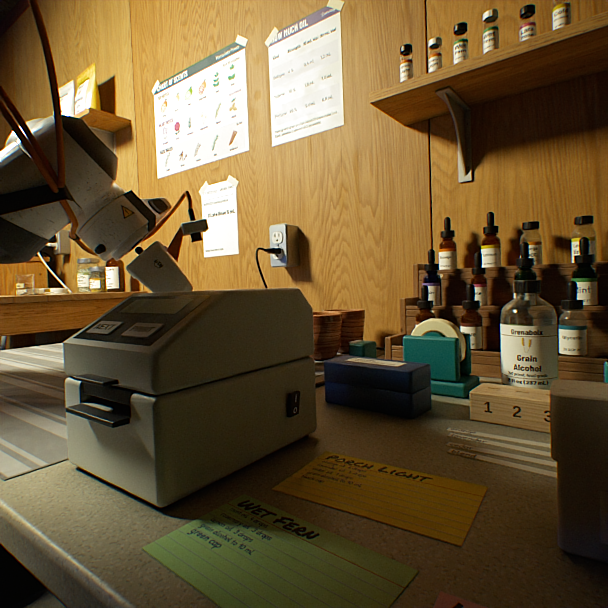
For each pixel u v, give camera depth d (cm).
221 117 121.0
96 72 162.1
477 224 79.8
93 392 31.9
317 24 99.6
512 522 24.8
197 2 125.1
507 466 32.1
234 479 31.7
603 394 21.1
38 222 45.0
